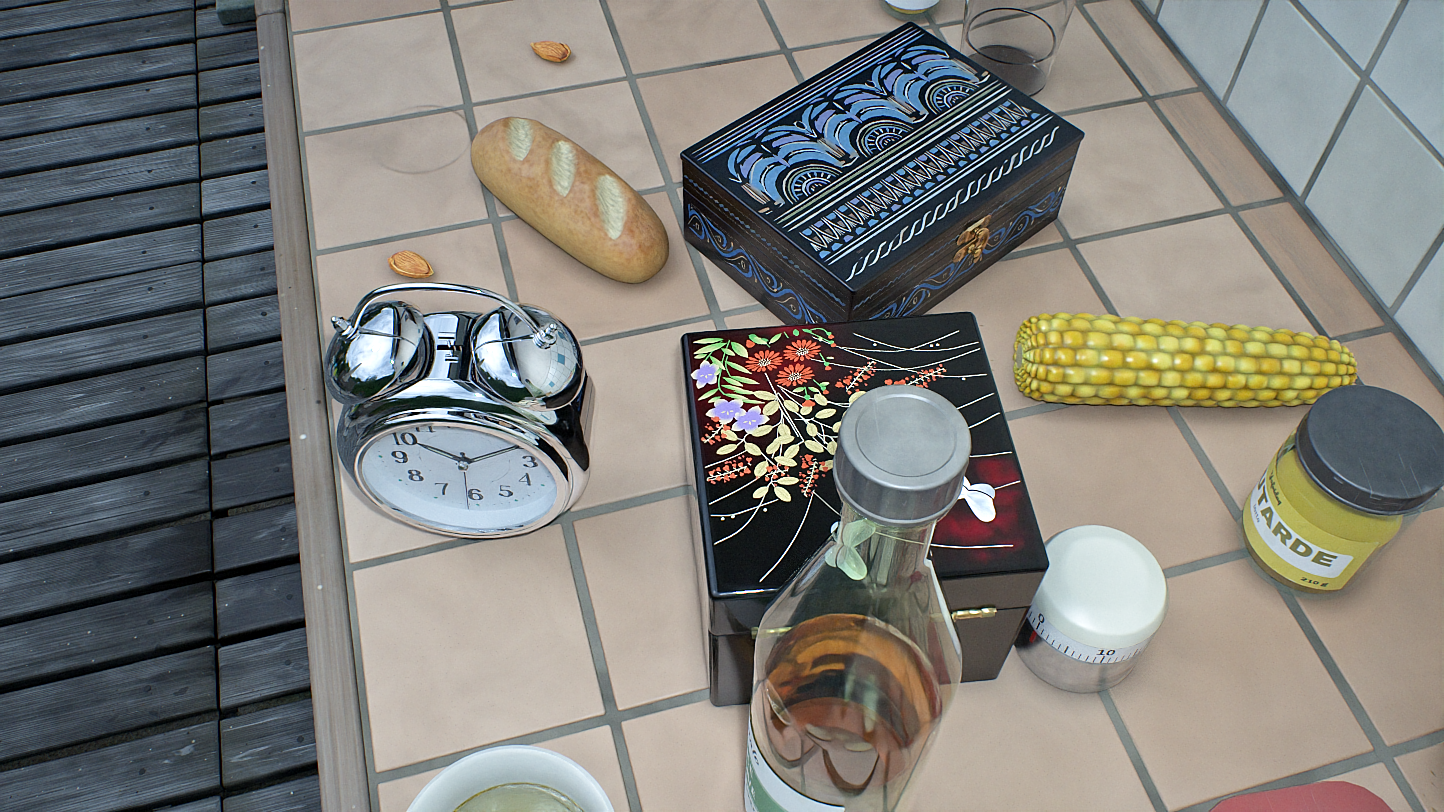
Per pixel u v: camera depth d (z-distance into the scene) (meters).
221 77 2.249
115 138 2.147
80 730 1.497
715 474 0.520
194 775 1.467
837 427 0.535
